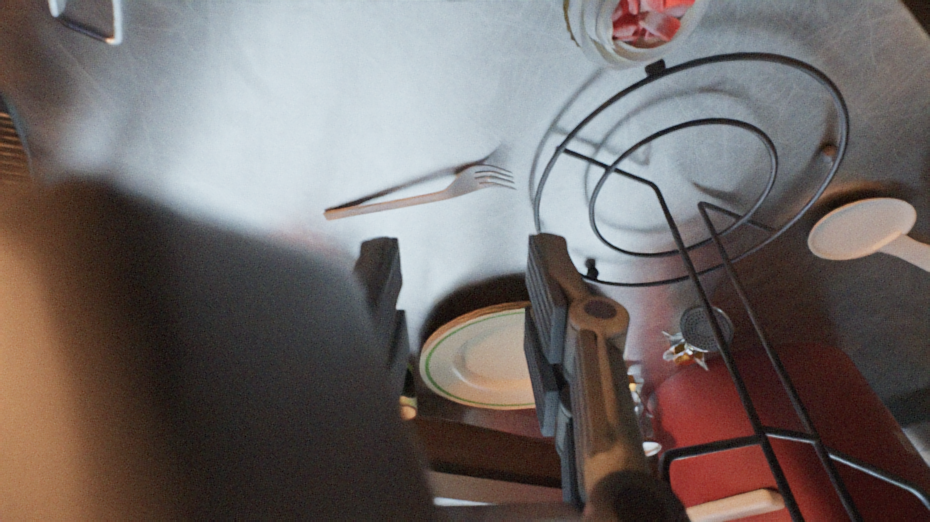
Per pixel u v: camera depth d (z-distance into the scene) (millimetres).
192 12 243
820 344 555
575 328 121
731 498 462
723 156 332
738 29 263
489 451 633
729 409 530
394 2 244
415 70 273
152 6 240
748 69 282
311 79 274
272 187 334
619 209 368
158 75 268
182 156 310
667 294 462
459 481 548
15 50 255
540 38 262
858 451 466
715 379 556
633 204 365
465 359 523
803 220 388
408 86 280
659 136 297
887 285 468
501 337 491
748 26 262
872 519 428
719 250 322
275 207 349
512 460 646
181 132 296
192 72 267
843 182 358
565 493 125
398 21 251
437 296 445
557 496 614
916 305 499
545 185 345
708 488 514
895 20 265
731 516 467
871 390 539
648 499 76
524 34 260
